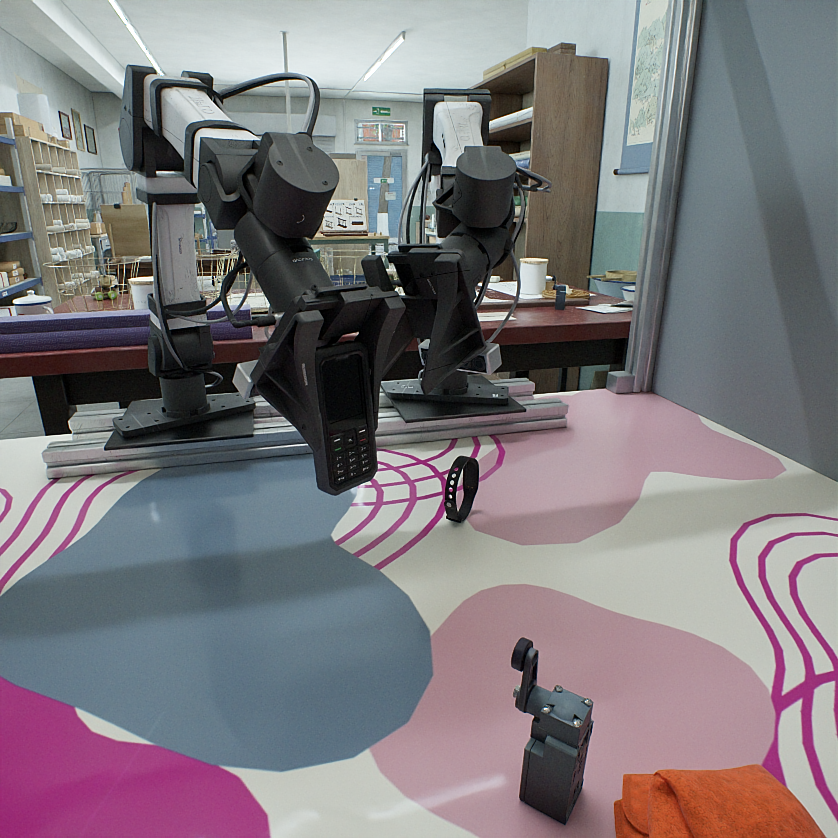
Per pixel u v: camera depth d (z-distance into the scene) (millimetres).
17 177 4796
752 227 867
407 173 10958
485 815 345
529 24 3500
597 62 2749
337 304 462
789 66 774
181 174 721
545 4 3293
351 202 5534
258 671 455
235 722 409
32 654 467
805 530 652
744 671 453
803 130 765
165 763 376
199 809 347
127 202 8460
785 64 779
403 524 668
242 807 349
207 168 498
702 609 525
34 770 368
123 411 910
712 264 954
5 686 434
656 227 1026
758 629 498
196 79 635
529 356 1790
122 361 1389
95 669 453
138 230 3303
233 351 1452
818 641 483
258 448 834
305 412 477
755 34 821
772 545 624
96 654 469
